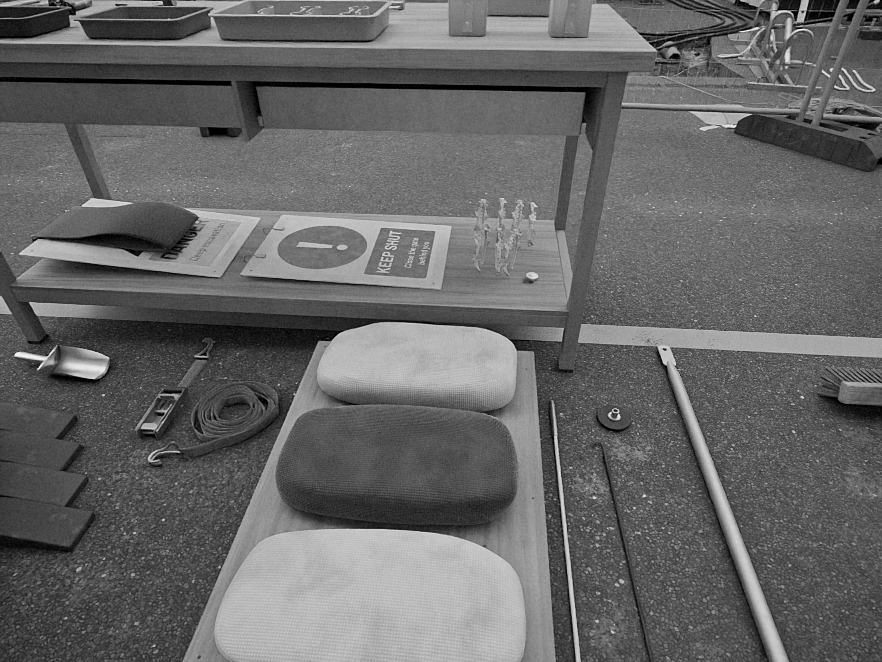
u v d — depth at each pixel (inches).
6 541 47.13
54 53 46.63
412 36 47.79
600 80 45.87
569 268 68.59
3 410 57.86
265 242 70.85
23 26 47.28
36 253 65.63
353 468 41.62
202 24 50.20
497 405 50.70
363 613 32.89
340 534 37.34
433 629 32.29
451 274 66.26
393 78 47.18
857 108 129.17
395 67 44.98
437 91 49.94
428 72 46.65
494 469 41.69
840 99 142.26
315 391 54.57
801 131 120.61
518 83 46.56
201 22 49.98
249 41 46.35
